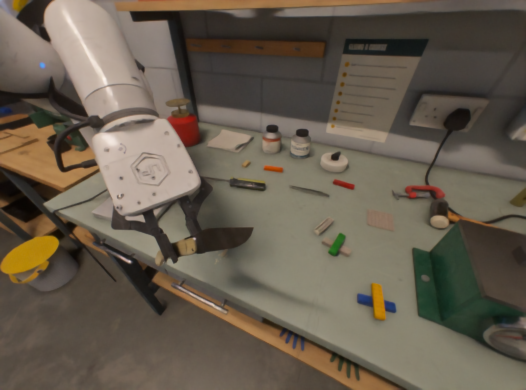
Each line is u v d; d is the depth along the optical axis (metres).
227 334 1.170
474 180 0.679
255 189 0.659
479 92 0.592
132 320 1.233
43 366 1.089
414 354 0.345
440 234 0.522
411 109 0.677
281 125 0.903
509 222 0.548
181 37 0.839
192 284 0.616
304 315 0.391
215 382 1.021
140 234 0.540
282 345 0.913
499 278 0.317
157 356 1.102
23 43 0.212
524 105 0.571
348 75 0.693
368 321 0.381
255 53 0.757
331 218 0.552
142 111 0.255
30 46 0.219
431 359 0.340
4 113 1.222
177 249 0.278
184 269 0.465
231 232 0.218
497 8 0.500
